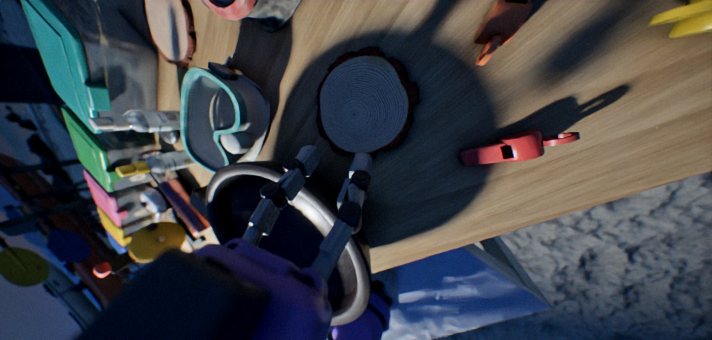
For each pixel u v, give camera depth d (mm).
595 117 120
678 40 98
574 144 130
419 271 374
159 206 478
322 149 225
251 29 203
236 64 231
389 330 497
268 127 249
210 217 235
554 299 835
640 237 633
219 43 230
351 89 176
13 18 2370
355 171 107
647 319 715
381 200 217
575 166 134
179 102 317
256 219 91
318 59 184
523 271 349
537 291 310
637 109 112
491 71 133
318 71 189
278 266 64
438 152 170
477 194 169
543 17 114
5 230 1948
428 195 190
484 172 160
